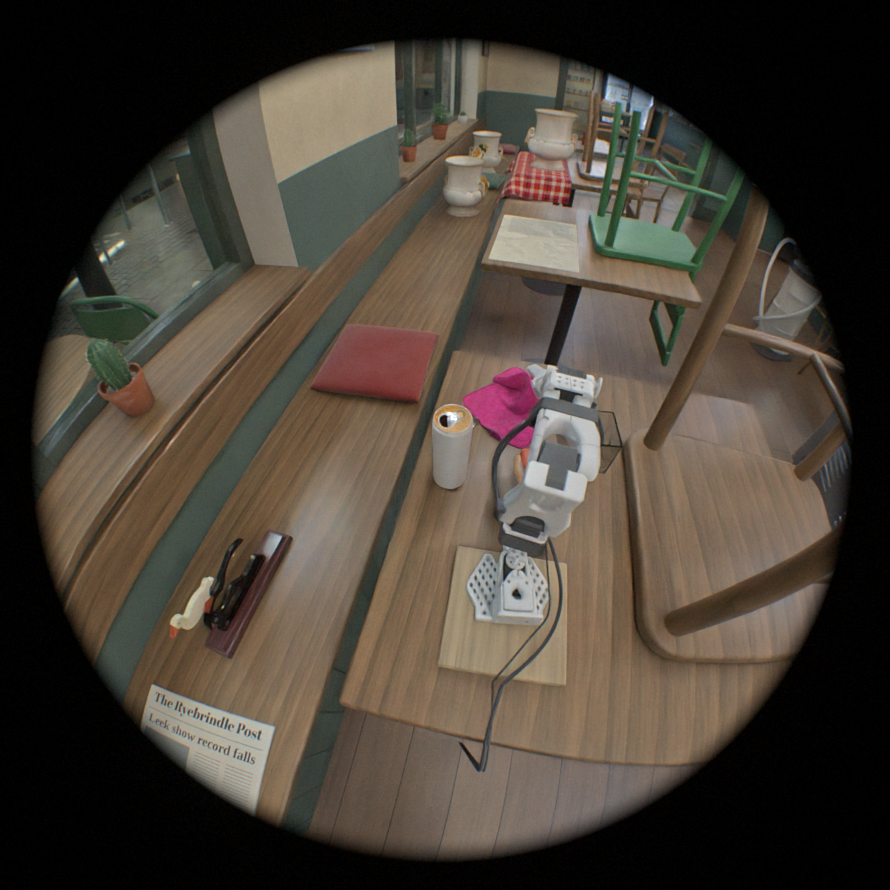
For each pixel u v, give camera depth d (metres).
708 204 3.552
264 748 0.570
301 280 0.974
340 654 0.847
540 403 0.360
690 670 0.419
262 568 0.753
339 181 1.105
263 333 0.889
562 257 1.131
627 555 0.520
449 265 1.687
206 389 0.764
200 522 0.814
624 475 0.609
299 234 0.973
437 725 0.390
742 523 0.518
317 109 0.876
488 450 0.639
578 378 0.383
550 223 1.324
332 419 1.068
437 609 0.473
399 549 0.524
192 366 0.728
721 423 0.690
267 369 0.935
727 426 0.685
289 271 0.986
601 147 2.531
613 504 0.574
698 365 0.473
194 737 0.565
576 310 2.286
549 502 0.306
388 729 0.951
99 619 0.531
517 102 3.297
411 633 0.454
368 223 1.348
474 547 0.527
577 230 1.292
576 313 2.263
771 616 0.427
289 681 0.650
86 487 0.537
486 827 0.794
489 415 0.688
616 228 1.089
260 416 0.982
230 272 0.935
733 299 0.399
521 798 0.841
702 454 0.602
